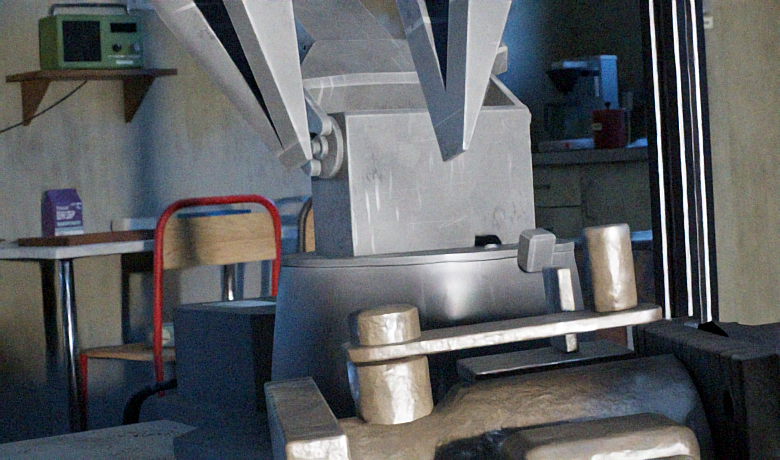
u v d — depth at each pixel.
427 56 0.496
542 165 6.176
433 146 0.739
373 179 0.725
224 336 0.841
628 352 0.349
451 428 0.314
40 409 5.226
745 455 0.291
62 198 5.116
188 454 0.733
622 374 0.320
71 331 4.560
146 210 5.486
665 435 0.283
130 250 4.622
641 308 0.323
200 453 0.723
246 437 0.738
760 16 3.018
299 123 0.451
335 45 0.776
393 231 0.730
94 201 5.360
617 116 6.074
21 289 5.187
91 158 5.353
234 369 0.834
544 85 6.678
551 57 6.706
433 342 0.315
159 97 5.521
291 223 5.867
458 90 0.483
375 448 0.311
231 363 0.836
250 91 0.457
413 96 0.775
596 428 0.292
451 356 0.693
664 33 1.116
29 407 5.200
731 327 0.326
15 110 5.177
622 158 5.830
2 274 5.145
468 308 0.696
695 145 1.127
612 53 6.638
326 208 0.738
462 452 0.309
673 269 1.133
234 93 0.460
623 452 0.282
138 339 5.462
